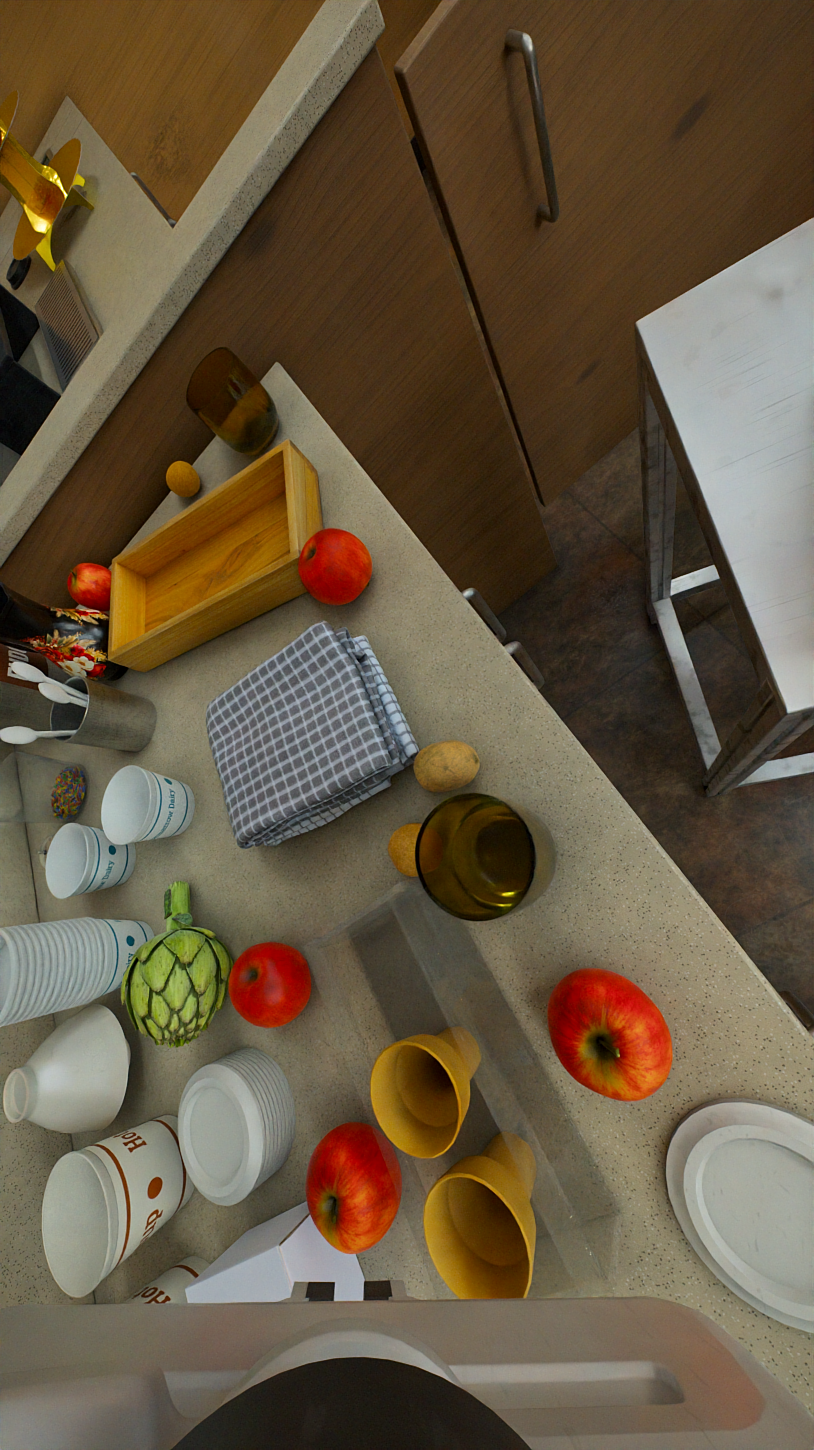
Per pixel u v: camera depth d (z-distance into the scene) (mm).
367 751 363
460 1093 269
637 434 1282
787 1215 246
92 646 597
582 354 854
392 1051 300
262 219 525
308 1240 337
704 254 808
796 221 836
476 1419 60
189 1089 408
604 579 1254
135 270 930
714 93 634
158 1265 444
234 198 495
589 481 1323
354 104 489
